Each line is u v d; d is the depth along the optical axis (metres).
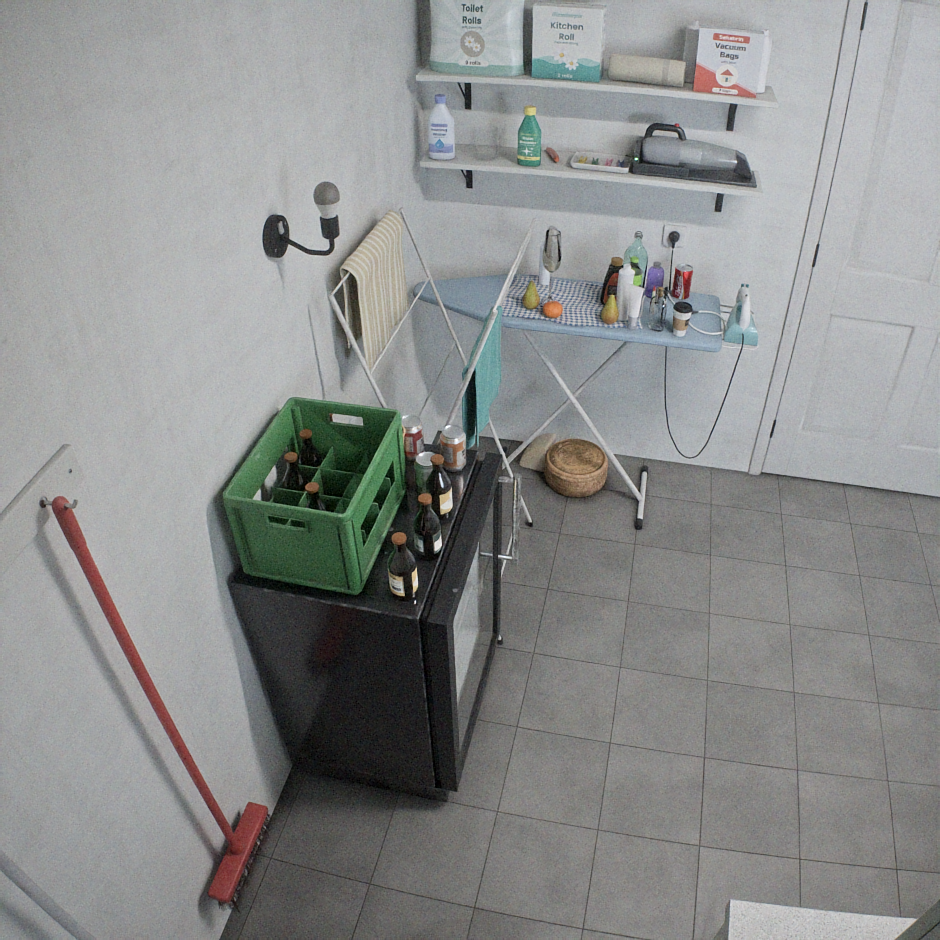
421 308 3.145
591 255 2.996
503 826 2.228
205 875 1.844
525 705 2.555
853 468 3.323
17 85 0.964
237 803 2.001
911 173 2.518
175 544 1.577
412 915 2.021
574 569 3.022
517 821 2.240
